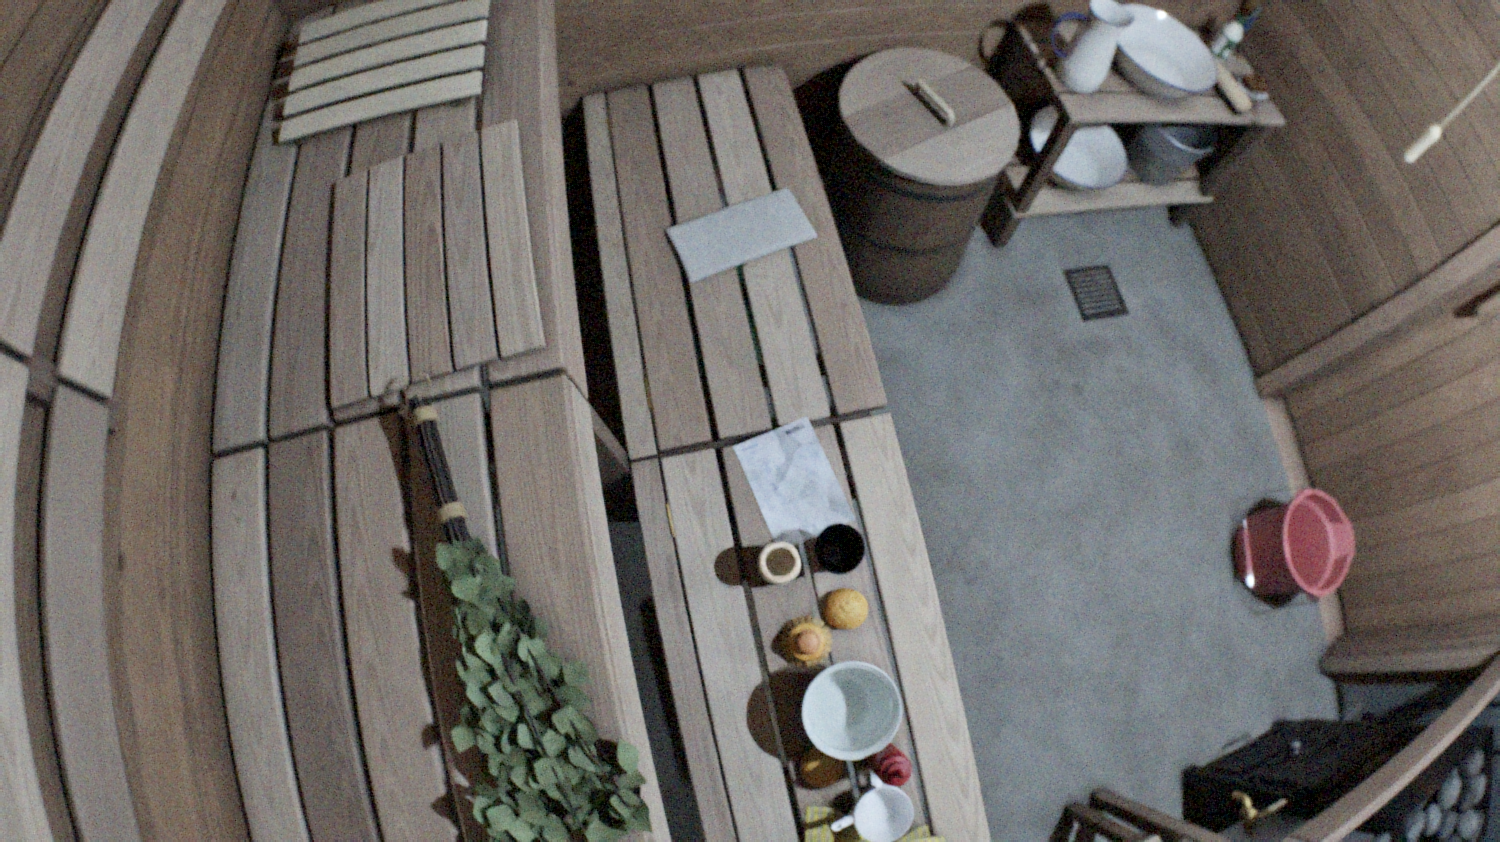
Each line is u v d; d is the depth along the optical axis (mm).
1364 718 1157
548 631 677
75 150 426
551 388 752
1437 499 1196
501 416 742
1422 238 1066
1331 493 1629
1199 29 1471
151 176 578
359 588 682
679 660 1108
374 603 678
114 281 519
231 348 764
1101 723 1552
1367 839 765
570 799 586
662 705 1564
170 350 667
